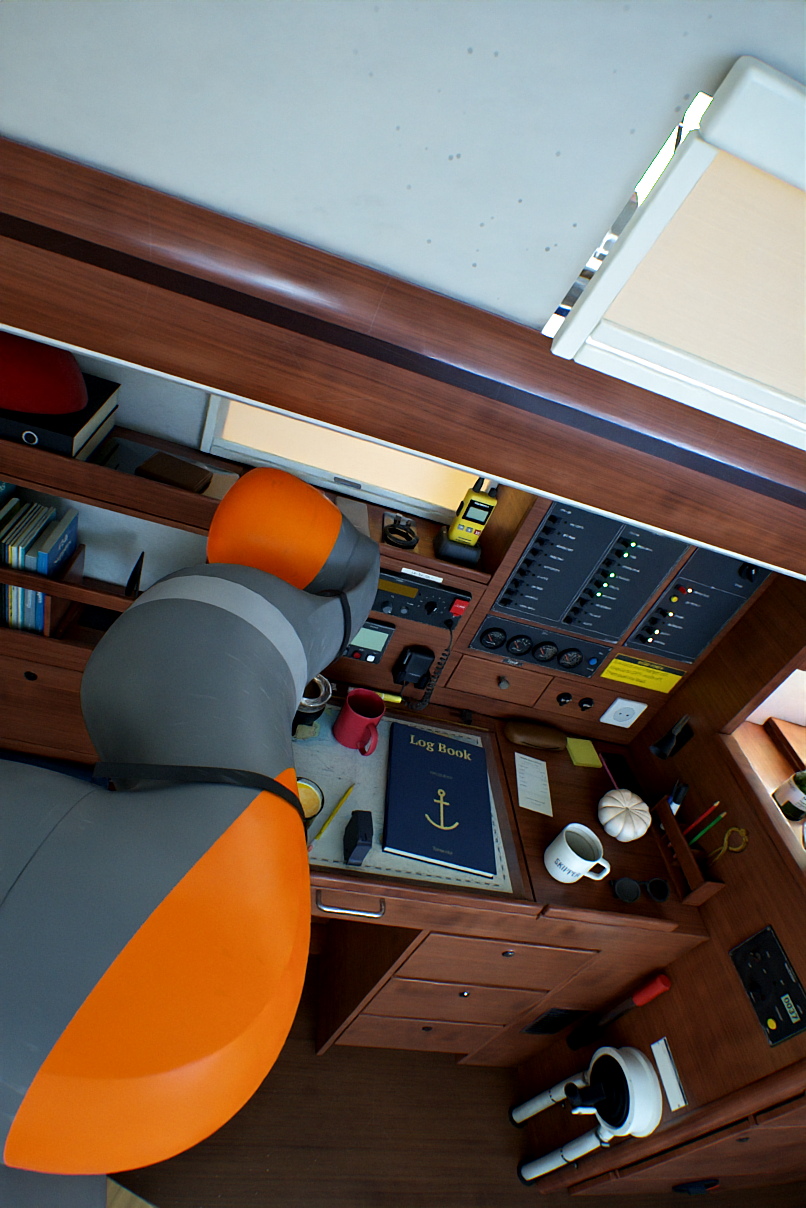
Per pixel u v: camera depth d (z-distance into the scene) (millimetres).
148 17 338
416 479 1311
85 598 1122
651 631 1310
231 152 396
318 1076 1467
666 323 454
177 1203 1202
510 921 1100
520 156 382
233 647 357
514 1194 1409
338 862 1035
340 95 363
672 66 335
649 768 1473
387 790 1174
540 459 526
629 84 344
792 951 1026
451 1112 1502
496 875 1125
